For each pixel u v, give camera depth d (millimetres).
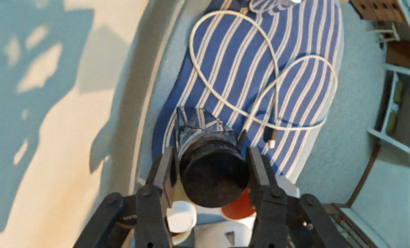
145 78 486
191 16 185
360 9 697
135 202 82
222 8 185
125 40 182
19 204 57
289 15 200
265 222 62
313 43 231
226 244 326
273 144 301
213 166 95
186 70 224
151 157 274
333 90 290
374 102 1440
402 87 1072
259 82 253
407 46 639
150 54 418
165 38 596
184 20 186
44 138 82
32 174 72
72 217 149
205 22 193
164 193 91
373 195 1773
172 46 203
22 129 55
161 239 57
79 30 74
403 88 1067
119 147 378
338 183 1888
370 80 1273
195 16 186
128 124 429
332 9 190
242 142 288
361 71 1197
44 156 86
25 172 64
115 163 366
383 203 1563
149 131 254
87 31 85
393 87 1148
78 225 168
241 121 279
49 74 65
